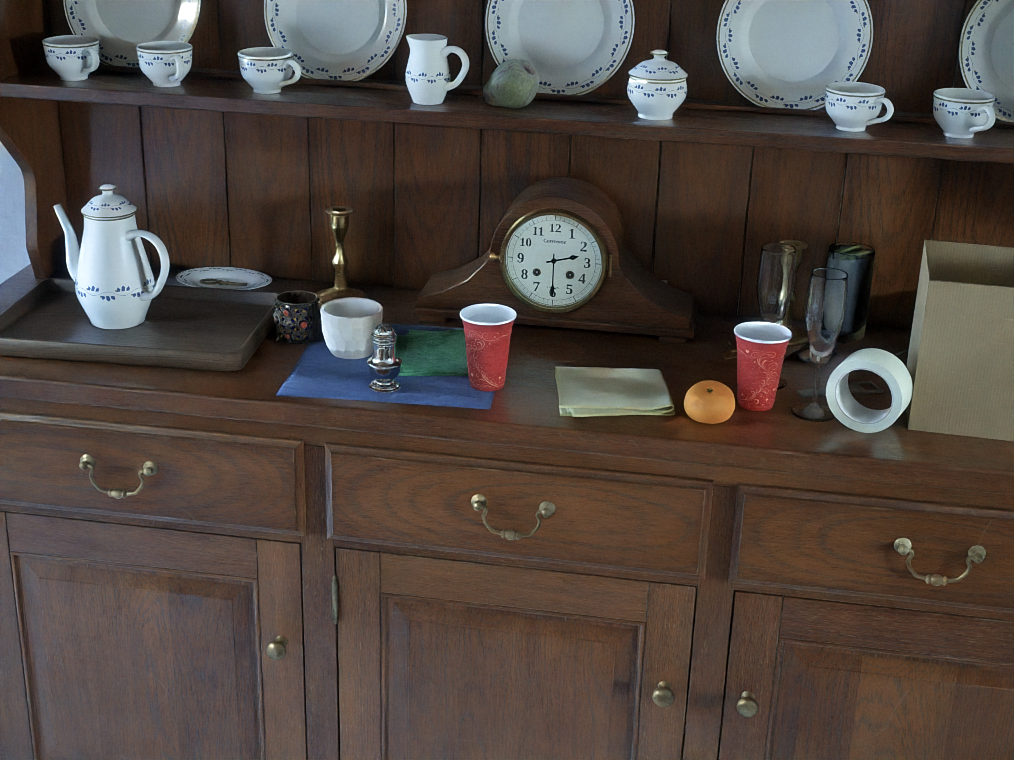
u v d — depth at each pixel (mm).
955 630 2039
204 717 2313
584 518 2051
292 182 2450
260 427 2099
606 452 1993
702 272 2392
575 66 2260
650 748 2196
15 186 2572
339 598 2186
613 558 2067
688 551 2043
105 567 2243
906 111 2243
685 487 2010
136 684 2311
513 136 2358
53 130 2459
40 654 2323
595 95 2290
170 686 2301
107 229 2201
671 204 2358
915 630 2049
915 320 2097
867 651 2080
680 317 2278
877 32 2206
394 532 2110
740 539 2025
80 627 2286
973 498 1961
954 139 2085
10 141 2325
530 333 2314
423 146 2389
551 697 2192
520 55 2265
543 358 2221
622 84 2298
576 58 2260
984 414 1989
